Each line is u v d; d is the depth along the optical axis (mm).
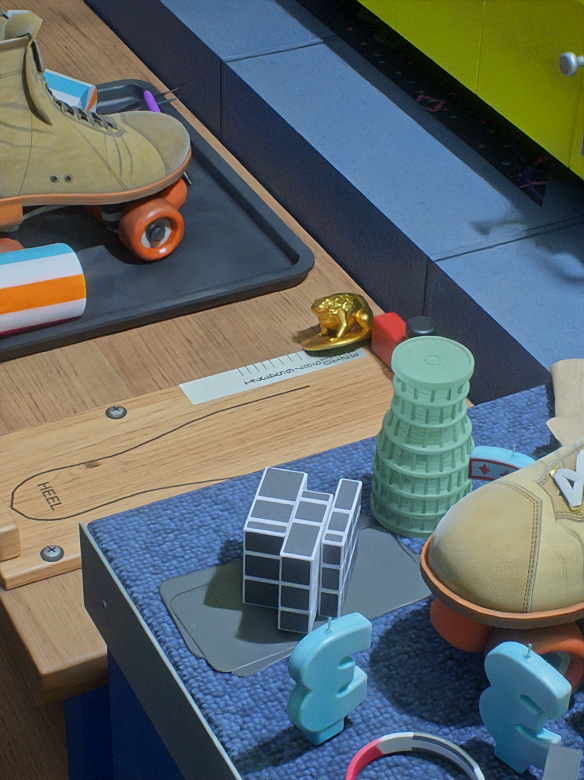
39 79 1450
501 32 1446
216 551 1035
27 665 1202
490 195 1523
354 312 1457
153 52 1894
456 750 895
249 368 1435
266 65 1719
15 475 1316
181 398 1400
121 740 1122
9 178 1464
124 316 1478
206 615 988
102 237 1614
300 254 1565
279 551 967
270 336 1498
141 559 1028
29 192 1486
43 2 2041
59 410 1406
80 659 1183
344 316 1445
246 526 965
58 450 1342
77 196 1507
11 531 1224
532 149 1592
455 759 899
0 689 1944
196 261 1585
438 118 1634
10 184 1470
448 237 1465
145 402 1394
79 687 1196
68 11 2023
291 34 1778
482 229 1476
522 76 1434
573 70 1279
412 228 1475
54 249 1465
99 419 1375
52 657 1183
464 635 932
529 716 872
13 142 1448
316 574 961
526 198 1520
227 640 972
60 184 1496
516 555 891
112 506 1290
